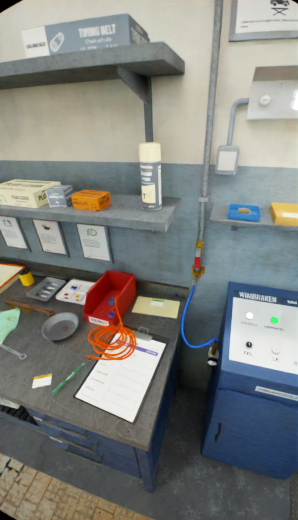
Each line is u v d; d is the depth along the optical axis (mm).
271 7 530
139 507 1108
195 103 692
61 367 826
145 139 777
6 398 756
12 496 1136
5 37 730
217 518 1063
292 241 840
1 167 1025
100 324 979
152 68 548
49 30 511
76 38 510
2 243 1319
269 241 865
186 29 604
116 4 612
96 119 798
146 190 714
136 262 1109
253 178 762
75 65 509
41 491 1161
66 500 1132
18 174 1020
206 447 1138
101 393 742
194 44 617
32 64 532
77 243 1150
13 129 906
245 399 799
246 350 796
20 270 1214
